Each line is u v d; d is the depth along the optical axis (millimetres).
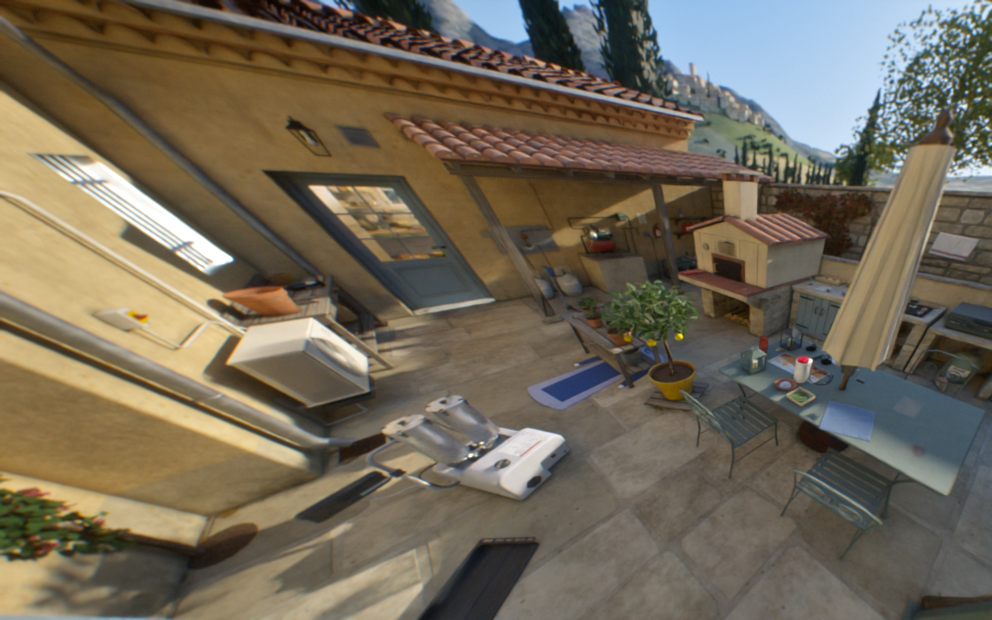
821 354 2291
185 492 1542
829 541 1677
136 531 1380
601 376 2969
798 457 2192
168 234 2518
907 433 1622
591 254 4998
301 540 1563
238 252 2900
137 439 1362
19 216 1468
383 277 3803
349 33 2935
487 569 1475
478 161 2626
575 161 3063
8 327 1147
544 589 1423
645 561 1547
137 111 2301
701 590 1447
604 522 1716
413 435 1540
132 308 1621
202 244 2642
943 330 2772
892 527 1763
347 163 3054
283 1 3353
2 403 1122
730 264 3446
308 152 2875
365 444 2116
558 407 2543
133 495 1436
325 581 1414
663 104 4393
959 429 1669
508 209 4111
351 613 1314
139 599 1250
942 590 1493
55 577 1123
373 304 3706
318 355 1990
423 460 2024
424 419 1571
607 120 4248
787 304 3864
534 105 3683
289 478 1790
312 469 1864
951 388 3071
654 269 6215
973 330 2676
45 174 1756
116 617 1172
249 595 1353
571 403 2594
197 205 2646
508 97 3502
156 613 1261
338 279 3412
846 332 1504
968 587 1509
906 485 2023
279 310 2322
